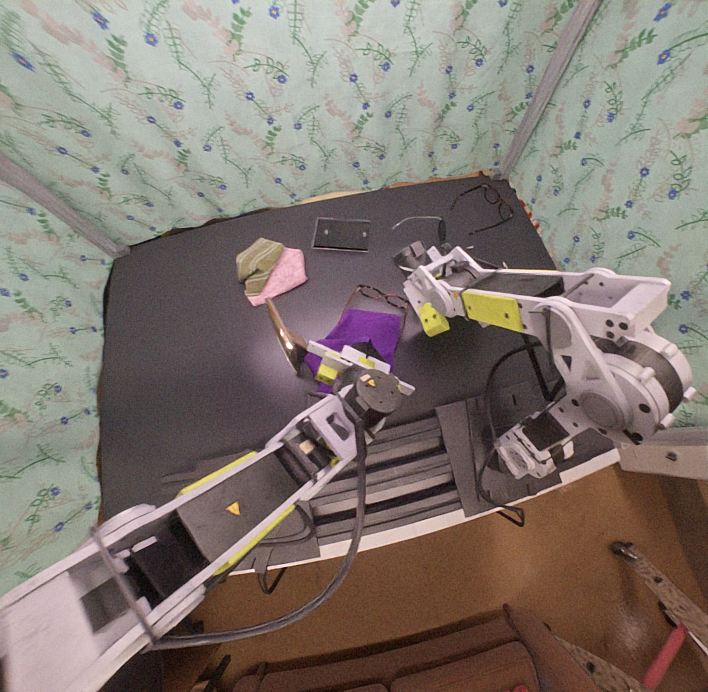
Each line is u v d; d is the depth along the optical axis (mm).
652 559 1177
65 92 377
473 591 1167
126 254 734
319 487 290
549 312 211
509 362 643
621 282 203
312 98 535
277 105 528
